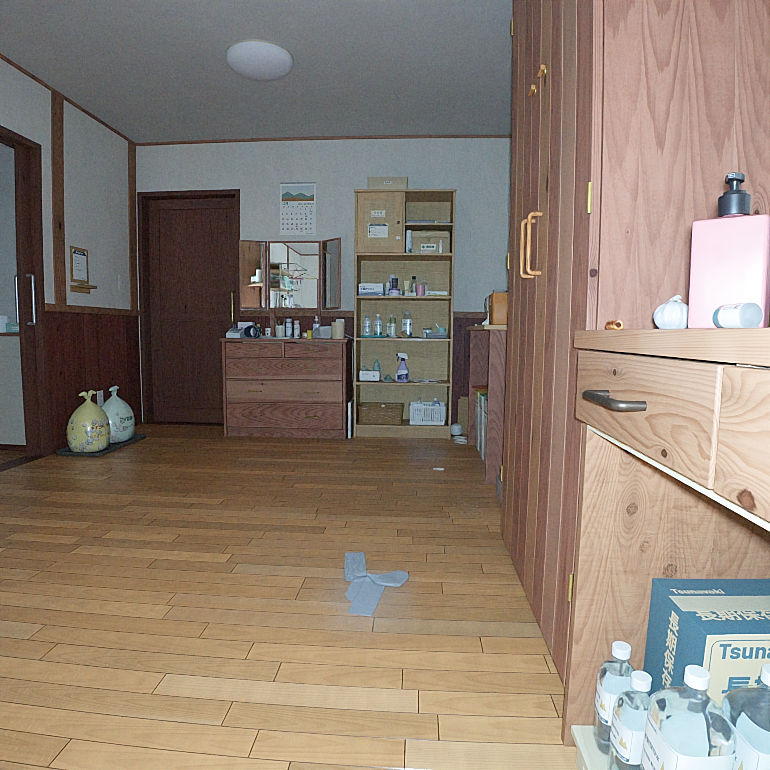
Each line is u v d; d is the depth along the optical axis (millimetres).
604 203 983
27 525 2059
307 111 3610
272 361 3863
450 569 1754
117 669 1183
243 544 1940
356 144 4089
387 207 3802
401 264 4135
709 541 913
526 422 1546
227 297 4381
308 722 1037
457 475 2934
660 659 863
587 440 909
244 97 3378
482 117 3680
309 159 4123
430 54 2828
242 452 3433
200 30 2580
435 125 3845
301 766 923
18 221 3009
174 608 1470
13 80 2830
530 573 1443
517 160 1723
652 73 953
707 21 936
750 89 943
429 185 4086
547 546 1268
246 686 1144
